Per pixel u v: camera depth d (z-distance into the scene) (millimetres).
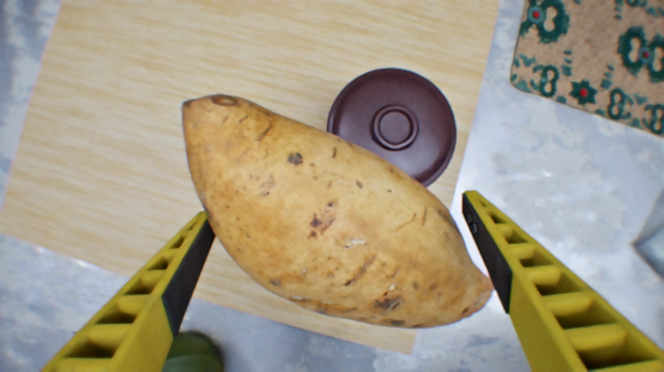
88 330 102
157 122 448
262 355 445
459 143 449
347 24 452
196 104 136
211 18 451
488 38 452
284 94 450
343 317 157
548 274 109
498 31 454
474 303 161
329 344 446
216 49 450
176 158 448
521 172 450
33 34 452
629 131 452
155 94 449
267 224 132
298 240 133
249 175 131
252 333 446
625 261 449
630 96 450
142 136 448
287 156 133
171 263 129
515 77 450
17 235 445
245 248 136
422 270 143
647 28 452
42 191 446
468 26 452
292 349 445
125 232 446
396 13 452
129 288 119
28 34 452
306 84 450
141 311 108
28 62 451
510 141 451
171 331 118
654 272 448
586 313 99
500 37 453
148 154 448
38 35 452
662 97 450
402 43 451
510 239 132
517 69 450
